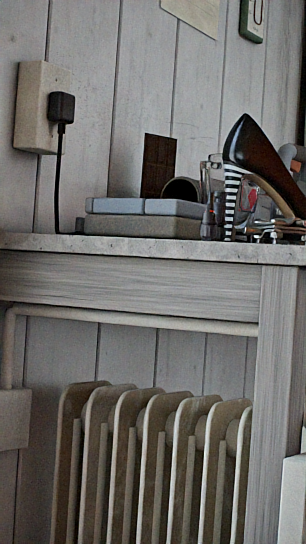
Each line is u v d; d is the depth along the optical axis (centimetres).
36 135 136.3
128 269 122.8
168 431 136.4
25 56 139.6
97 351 159.7
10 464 141.4
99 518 139.6
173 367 180.7
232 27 194.1
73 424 141.7
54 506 139.1
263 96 208.2
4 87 136.1
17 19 137.7
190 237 126.4
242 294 115.3
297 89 223.2
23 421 138.2
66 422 140.1
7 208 138.1
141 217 126.4
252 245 113.5
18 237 129.4
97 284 124.8
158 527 135.5
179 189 156.0
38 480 147.3
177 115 177.3
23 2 138.6
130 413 137.4
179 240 118.1
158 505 135.4
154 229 125.2
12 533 142.5
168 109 174.5
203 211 128.6
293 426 112.2
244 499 127.8
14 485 142.4
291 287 111.6
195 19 180.6
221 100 192.1
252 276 114.8
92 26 153.3
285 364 111.5
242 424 126.6
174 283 119.6
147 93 168.2
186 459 132.9
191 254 117.2
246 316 114.9
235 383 203.3
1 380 136.7
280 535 109.5
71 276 126.8
